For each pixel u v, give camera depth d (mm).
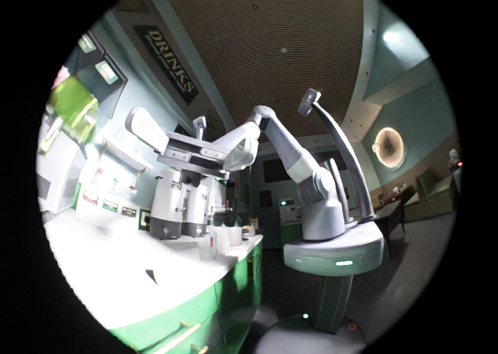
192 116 1084
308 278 799
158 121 624
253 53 1163
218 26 597
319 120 2524
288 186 3247
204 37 744
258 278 592
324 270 118
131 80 253
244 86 1823
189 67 899
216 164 154
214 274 185
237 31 741
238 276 325
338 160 3091
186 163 124
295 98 2032
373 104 1305
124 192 326
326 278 219
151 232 342
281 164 3728
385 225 425
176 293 69
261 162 3948
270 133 401
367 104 1426
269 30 711
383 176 1757
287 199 2616
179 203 523
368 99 1210
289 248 229
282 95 2008
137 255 119
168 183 496
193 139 130
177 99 814
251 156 71
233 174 2201
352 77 1052
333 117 2323
